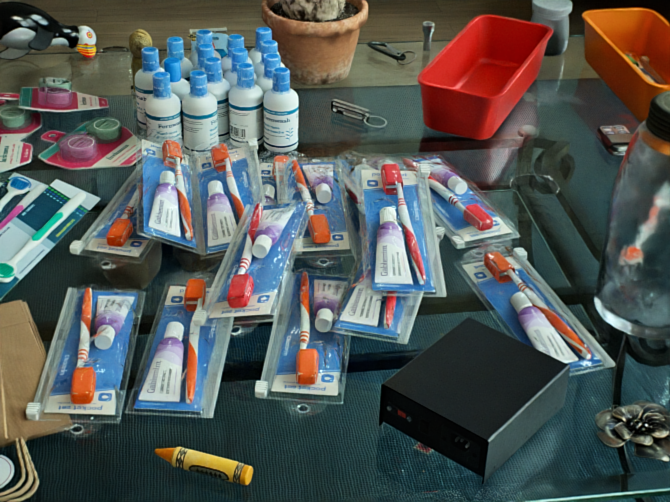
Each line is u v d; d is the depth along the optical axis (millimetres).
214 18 2940
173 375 1034
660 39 1654
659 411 1015
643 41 1699
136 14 2946
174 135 1389
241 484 935
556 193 1356
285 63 1586
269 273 1112
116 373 1042
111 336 1063
